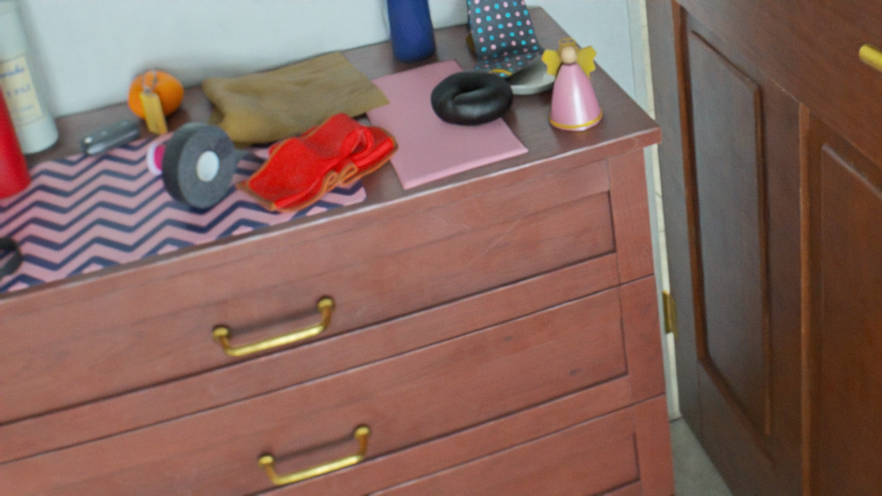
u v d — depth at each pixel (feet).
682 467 5.665
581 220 3.756
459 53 4.402
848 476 3.953
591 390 4.001
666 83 5.018
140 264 3.050
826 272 3.789
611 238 3.837
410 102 3.975
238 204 3.355
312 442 3.579
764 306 4.471
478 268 3.638
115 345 3.155
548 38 4.481
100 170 3.622
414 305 3.577
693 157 4.989
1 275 2.960
